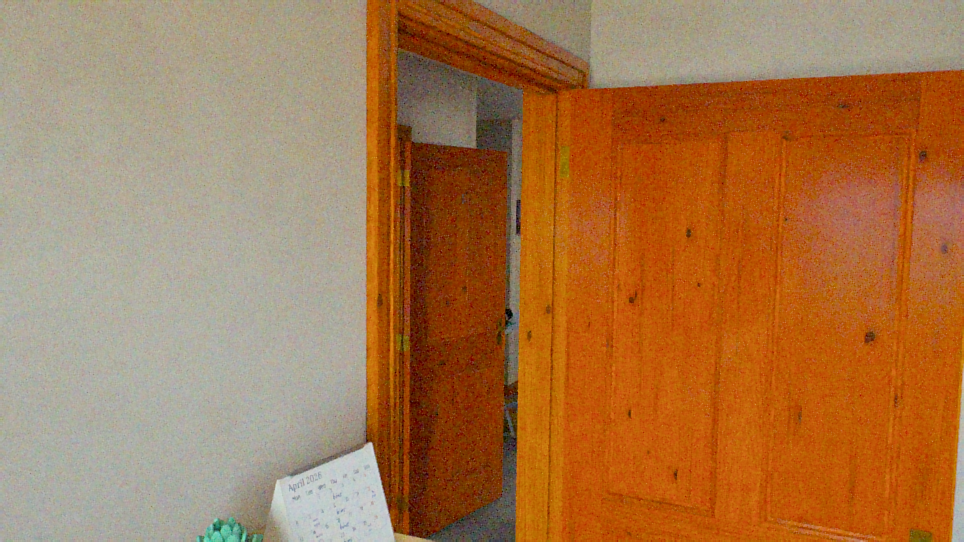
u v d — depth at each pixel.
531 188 2.028
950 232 1.595
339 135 1.084
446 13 1.320
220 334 0.895
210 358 0.882
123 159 0.764
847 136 1.673
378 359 1.164
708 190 1.810
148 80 0.787
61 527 0.722
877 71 1.812
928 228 1.611
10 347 0.669
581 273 1.946
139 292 0.789
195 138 0.847
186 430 0.855
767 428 1.782
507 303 6.997
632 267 1.901
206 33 0.854
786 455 1.776
